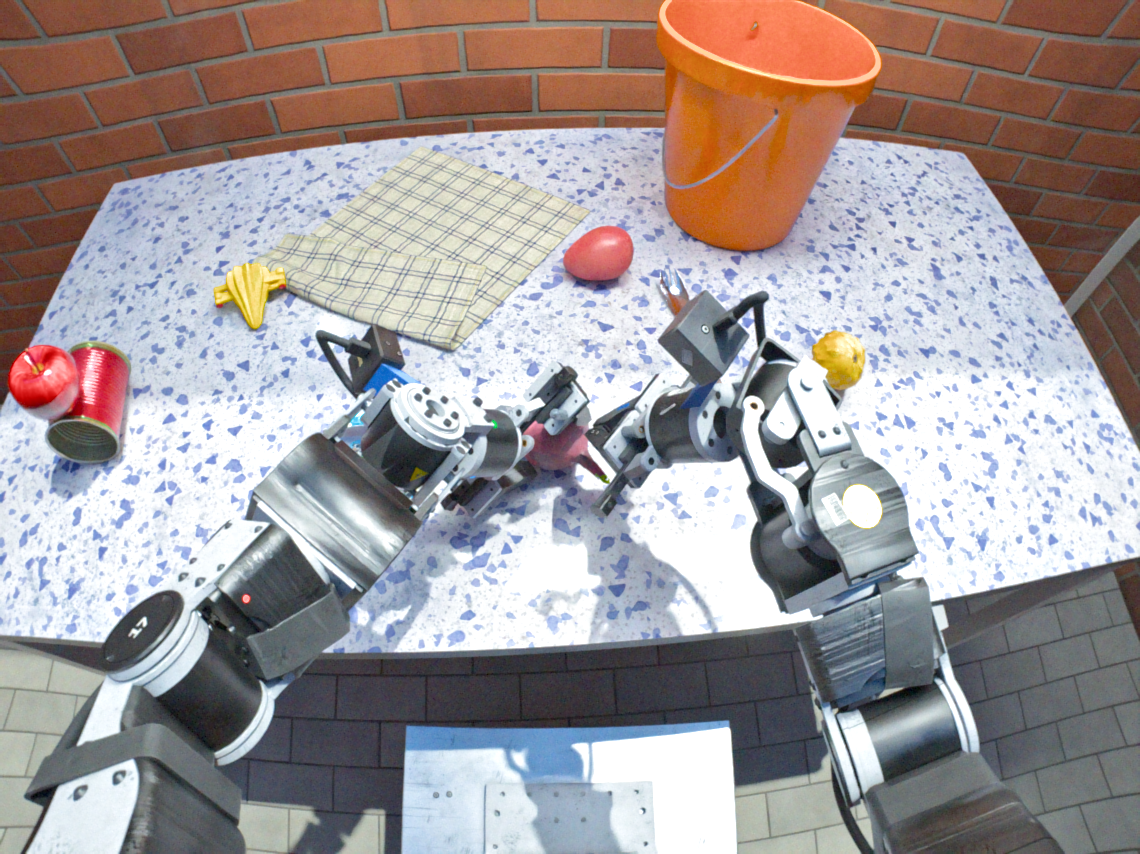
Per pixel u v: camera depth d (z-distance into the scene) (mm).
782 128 604
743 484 627
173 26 779
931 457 646
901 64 914
